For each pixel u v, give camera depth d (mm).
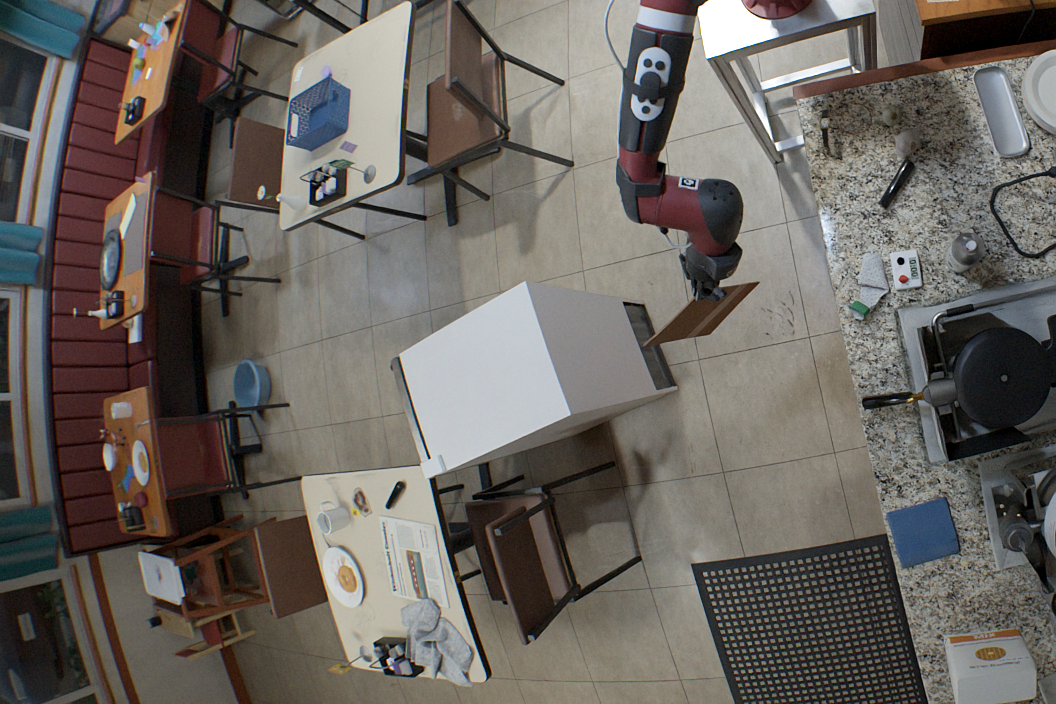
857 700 1978
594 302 1729
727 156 2282
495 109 1842
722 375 2168
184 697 1380
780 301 2206
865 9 1364
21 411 956
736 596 2042
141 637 1283
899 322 1292
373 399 2132
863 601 2042
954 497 1240
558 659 1986
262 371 2078
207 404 2096
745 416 2148
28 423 983
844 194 1330
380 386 2142
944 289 1302
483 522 1641
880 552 2070
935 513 1227
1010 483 1163
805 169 2274
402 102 1544
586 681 1975
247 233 2243
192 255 1766
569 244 2234
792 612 2033
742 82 2325
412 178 2241
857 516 2098
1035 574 1047
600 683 1976
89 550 1141
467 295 2204
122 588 1286
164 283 1888
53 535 937
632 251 2231
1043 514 1211
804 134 1349
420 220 2250
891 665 2002
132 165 1819
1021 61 1376
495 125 1832
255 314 2179
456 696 1932
